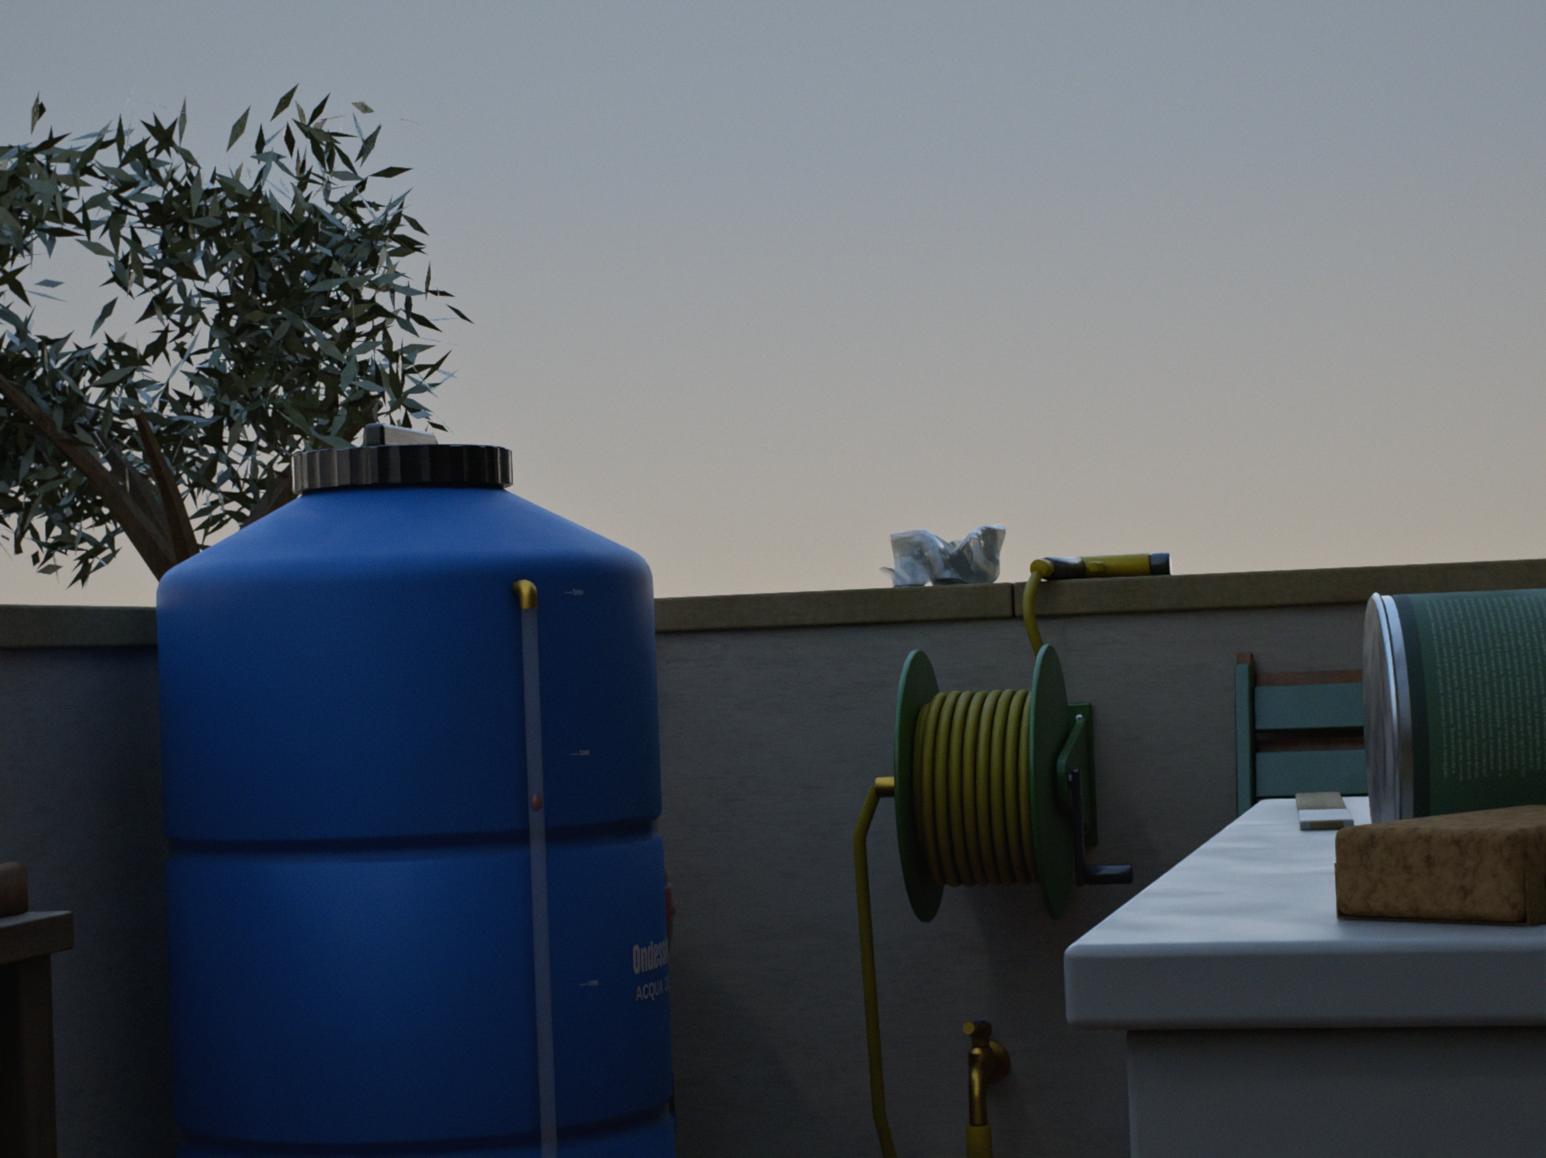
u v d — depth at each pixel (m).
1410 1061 0.833
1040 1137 3.855
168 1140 3.369
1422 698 0.977
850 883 3.916
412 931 3.016
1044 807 3.553
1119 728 3.840
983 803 3.561
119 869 3.279
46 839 3.117
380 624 3.023
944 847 3.589
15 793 3.056
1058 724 3.698
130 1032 3.288
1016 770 3.562
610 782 3.134
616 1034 3.123
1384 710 0.998
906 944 3.898
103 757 3.253
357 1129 3.013
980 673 3.881
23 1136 1.879
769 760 3.942
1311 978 0.828
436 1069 3.015
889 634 3.909
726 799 3.955
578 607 3.108
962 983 3.880
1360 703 3.703
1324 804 1.419
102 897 3.236
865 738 3.914
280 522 3.162
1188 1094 0.847
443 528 3.099
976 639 3.883
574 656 3.101
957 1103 3.879
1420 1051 0.833
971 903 3.879
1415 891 0.866
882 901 3.906
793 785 3.935
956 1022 3.881
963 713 3.614
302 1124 3.027
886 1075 3.901
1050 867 3.579
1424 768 0.976
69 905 3.161
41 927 1.885
